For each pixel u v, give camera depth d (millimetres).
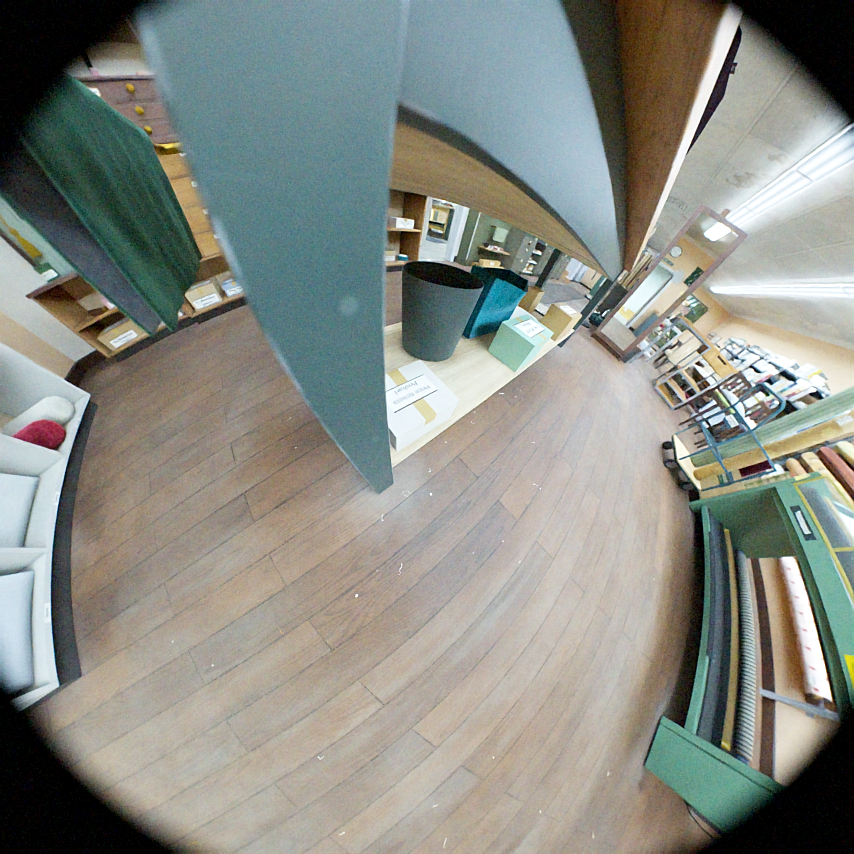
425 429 486
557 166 75
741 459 540
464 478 697
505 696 283
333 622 356
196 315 766
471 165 81
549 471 789
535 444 855
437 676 314
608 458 922
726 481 666
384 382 159
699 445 1548
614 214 183
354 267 69
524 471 764
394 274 1683
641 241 291
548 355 1379
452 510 624
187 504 381
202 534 358
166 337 702
